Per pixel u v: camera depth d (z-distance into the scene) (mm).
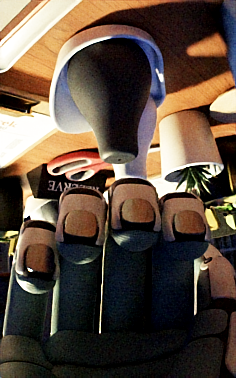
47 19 170
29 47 189
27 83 249
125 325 112
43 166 441
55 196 466
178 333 104
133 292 116
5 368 78
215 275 115
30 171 463
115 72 186
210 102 319
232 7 164
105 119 192
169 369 88
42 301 105
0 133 315
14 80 241
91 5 173
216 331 82
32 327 100
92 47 189
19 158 411
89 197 93
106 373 87
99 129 196
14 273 105
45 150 397
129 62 189
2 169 425
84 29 195
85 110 200
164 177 346
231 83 282
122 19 189
